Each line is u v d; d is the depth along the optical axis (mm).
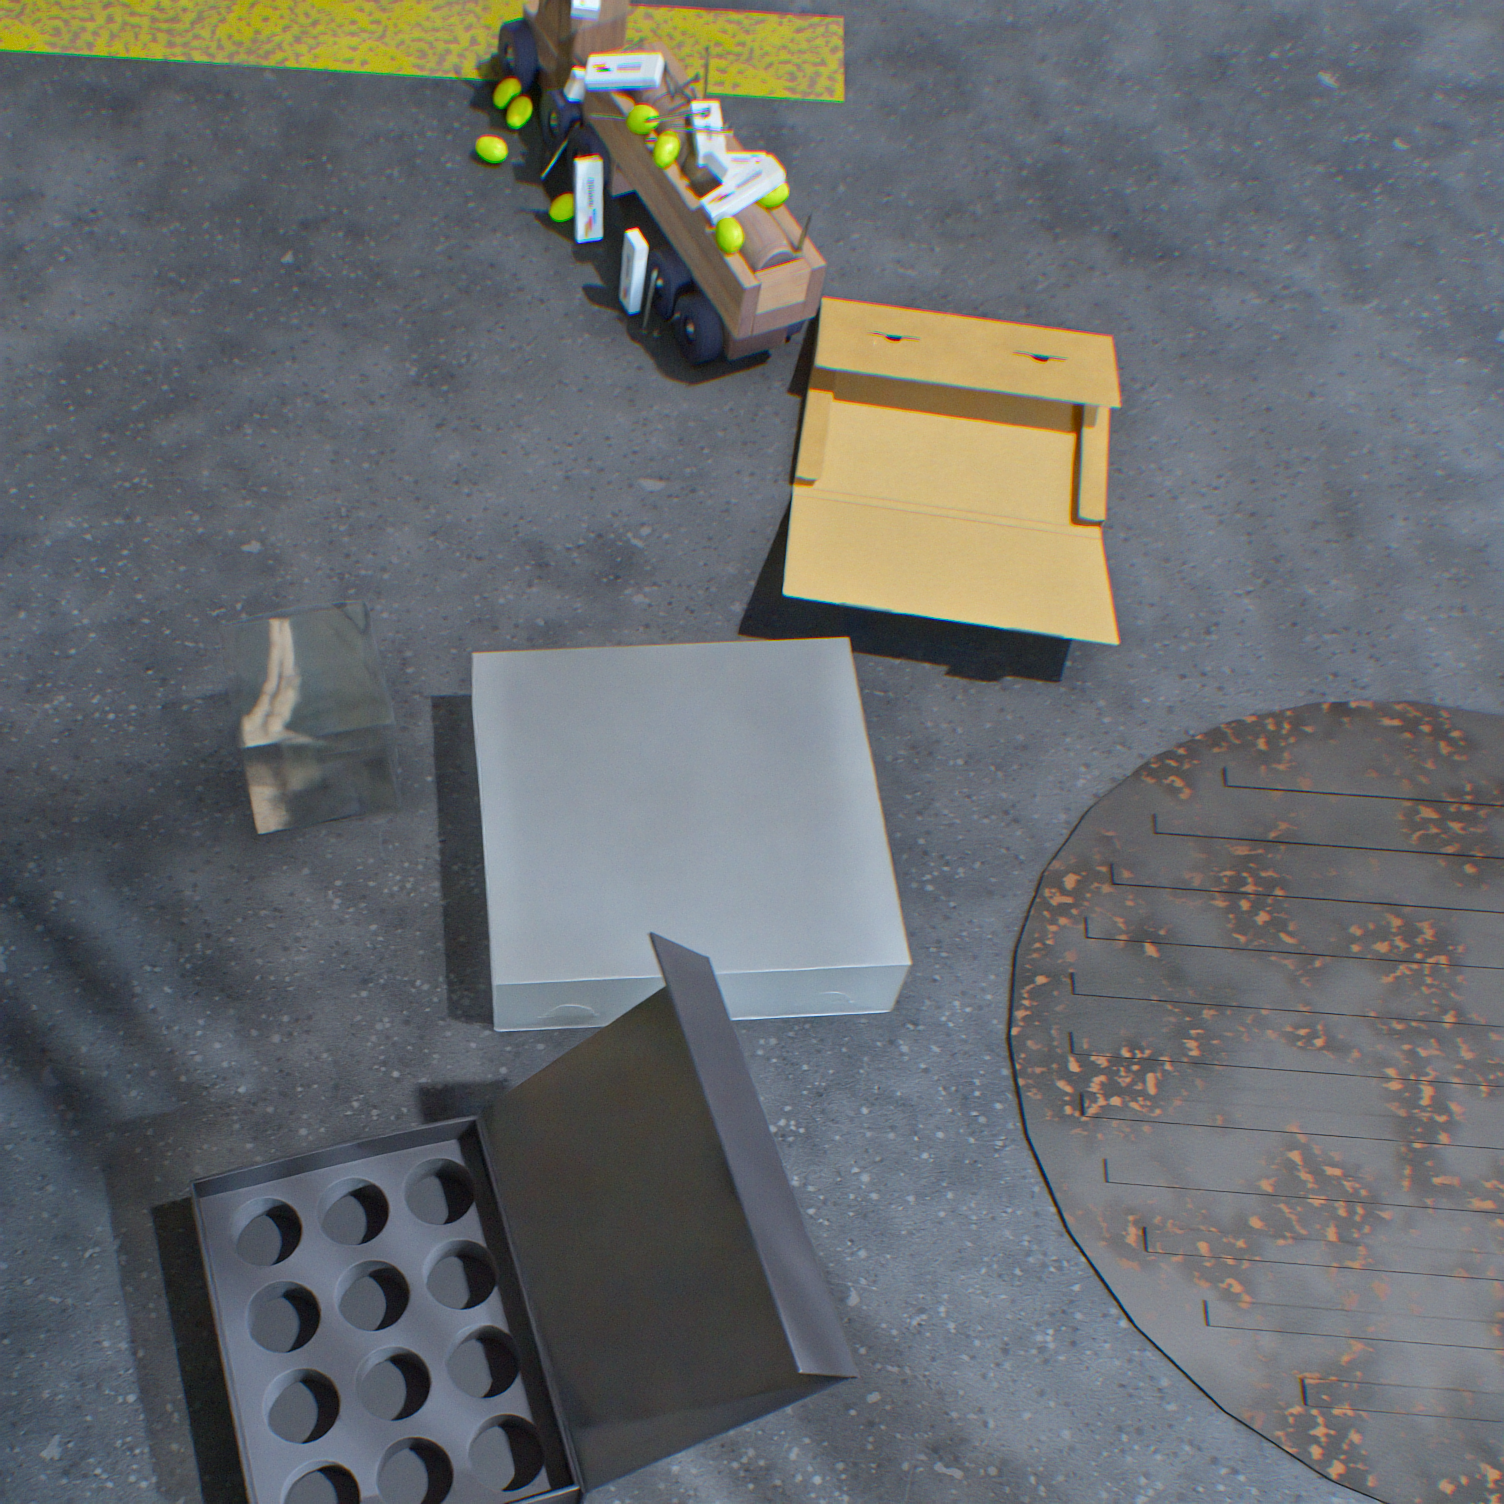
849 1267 954
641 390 1252
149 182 1347
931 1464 906
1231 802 1091
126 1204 967
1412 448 1233
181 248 1314
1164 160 1370
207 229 1324
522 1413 882
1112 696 1132
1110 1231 962
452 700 1125
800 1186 975
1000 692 1132
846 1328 938
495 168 1358
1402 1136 987
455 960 1039
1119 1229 962
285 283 1298
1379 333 1285
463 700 1125
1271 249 1325
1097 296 1300
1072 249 1323
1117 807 1089
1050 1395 923
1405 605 1168
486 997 1027
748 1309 778
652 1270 823
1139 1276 950
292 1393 914
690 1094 819
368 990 1029
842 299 1296
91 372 1255
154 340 1270
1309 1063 1007
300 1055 1009
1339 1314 939
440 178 1352
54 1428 910
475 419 1237
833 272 1309
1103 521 1189
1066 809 1091
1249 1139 987
